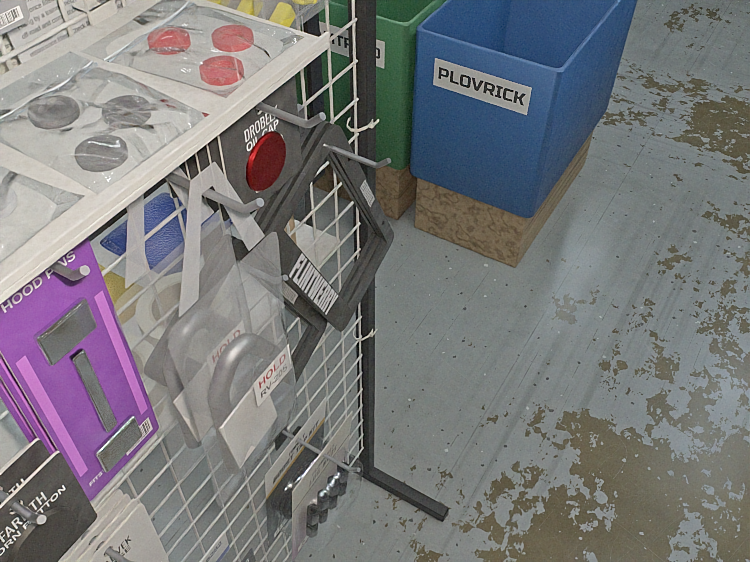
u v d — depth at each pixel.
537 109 1.652
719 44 2.861
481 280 2.004
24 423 0.589
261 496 1.569
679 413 1.720
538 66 1.585
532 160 1.747
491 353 1.834
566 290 1.981
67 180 0.401
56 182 0.399
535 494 1.578
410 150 1.990
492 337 1.868
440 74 1.728
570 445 1.659
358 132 0.938
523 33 2.186
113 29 0.511
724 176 2.315
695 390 1.765
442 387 1.763
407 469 1.614
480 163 1.836
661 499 1.574
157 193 1.094
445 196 1.999
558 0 2.068
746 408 1.732
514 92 1.654
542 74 1.590
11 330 0.478
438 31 1.785
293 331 1.876
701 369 1.807
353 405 1.726
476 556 1.485
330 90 0.840
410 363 1.810
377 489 1.582
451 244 2.099
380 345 1.848
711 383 1.779
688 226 2.158
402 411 1.716
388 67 1.796
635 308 1.940
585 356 1.830
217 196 0.495
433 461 1.628
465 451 1.646
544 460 1.633
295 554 1.189
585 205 2.218
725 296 1.971
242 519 1.534
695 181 2.298
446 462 1.627
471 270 2.029
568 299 1.959
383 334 1.872
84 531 0.595
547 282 2.001
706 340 1.869
